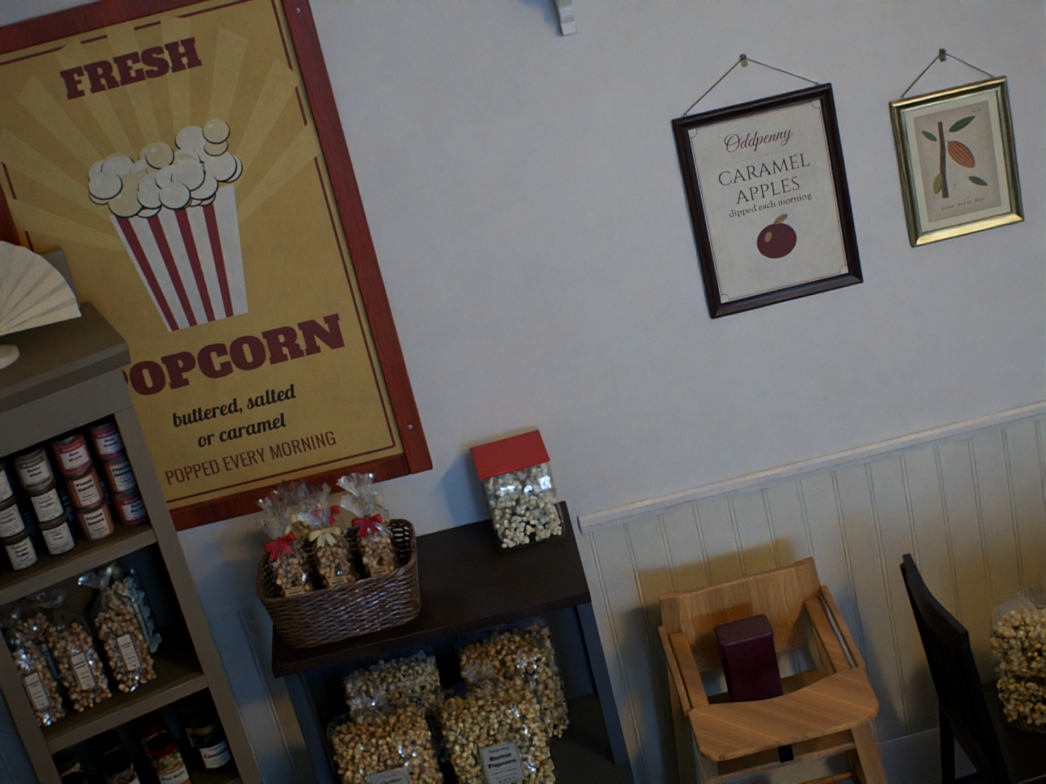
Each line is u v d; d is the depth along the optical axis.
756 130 4.279
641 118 4.245
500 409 4.493
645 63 4.195
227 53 4.069
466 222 4.298
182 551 4.193
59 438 4.064
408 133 4.200
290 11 4.032
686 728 4.758
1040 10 4.243
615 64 4.189
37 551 4.129
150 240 4.217
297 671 4.207
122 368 4.332
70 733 4.207
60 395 3.963
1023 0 4.229
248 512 4.496
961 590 4.839
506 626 4.714
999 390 4.620
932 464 4.682
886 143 4.332
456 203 4.277
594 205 4.316
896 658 4.901
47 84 4.050
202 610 4.257
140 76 4.067
